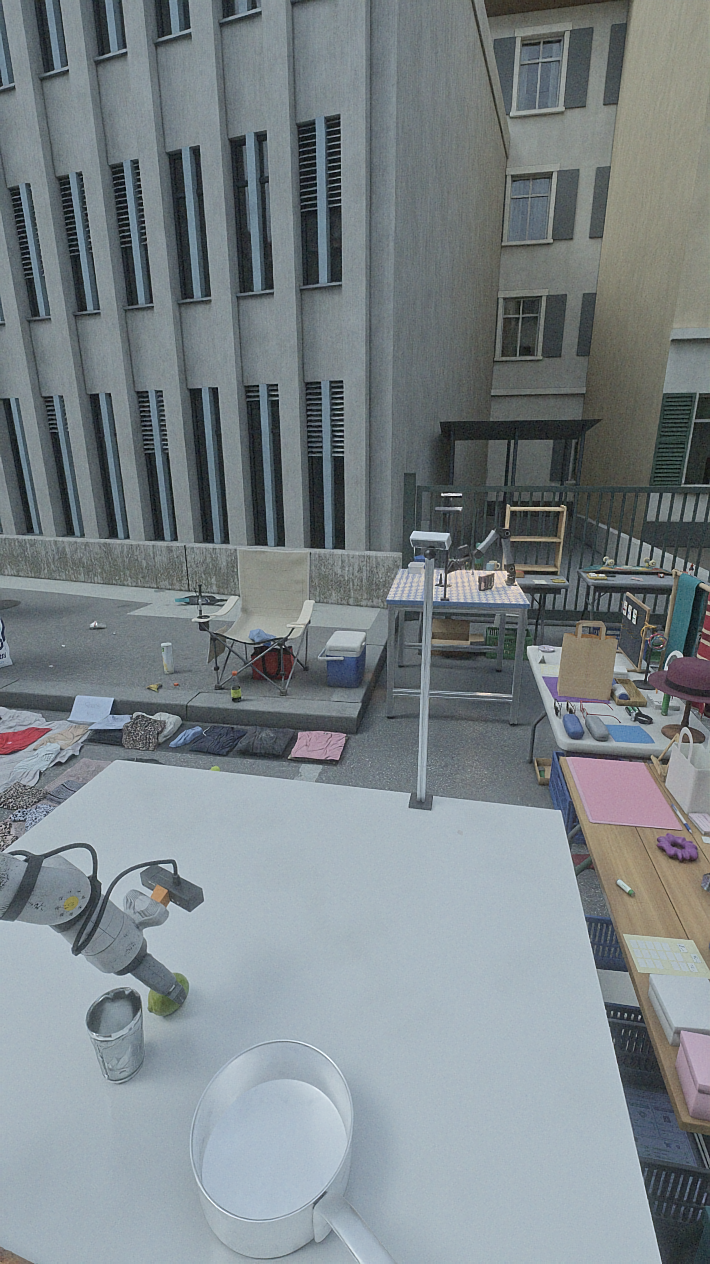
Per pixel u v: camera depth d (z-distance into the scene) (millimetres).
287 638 3978
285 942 1056
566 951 1035
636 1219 669
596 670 2480
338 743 3535
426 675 1362
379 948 1042
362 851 1302
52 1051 861
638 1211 676
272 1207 676
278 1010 925
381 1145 742
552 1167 718
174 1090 807
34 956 1027
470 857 1281
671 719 2316
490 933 1075
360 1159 727
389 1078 822
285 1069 810
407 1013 919
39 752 3490
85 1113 779
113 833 1368
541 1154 732
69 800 1502
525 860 1271
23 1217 672
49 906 692
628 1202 684
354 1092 804
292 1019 910
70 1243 649
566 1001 939
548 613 6152
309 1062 797
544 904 1145
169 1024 902
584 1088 809
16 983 974
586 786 1834
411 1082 817
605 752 2122
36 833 1369
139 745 3577
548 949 1039
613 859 1502
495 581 4236
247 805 1478
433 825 1394
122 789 1552
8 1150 737
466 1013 919
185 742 3611
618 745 2108
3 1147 741
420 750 1427
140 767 1664
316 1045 869
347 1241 573
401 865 1257
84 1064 843
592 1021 905
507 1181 704
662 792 1806
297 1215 620
